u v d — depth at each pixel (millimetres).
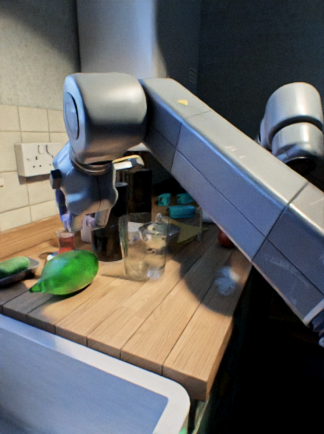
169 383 416
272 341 1820
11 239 796
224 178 246
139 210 1072
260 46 1457
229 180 242
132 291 622
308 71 1397
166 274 701
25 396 556
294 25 1375
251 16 1440
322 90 1392
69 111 304
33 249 846
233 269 731
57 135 909
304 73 1406
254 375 1574
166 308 562
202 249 858
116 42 878
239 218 243
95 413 473
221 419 867
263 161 242
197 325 512
